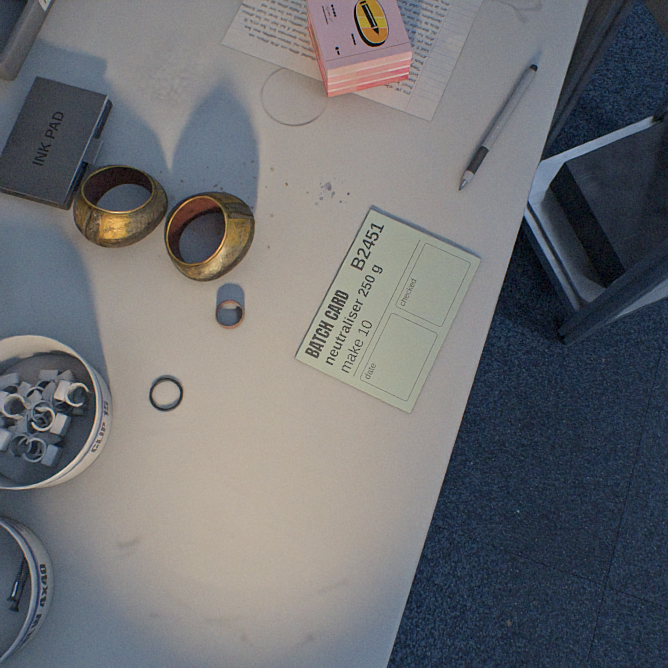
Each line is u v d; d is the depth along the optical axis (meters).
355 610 0.552
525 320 1.545
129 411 0.590
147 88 0.666
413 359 0.600
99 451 0.573
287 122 0.657
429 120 0.658
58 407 0.576
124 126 0.656
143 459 0.580
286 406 0.592
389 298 0.613
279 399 0.593
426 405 0.592
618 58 1.708
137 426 0.587
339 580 0.558
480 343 0.606
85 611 0.551
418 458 0.581
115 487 0.575
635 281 1.161
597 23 0.978
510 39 0.680
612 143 1.374
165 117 0.658
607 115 1.670
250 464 0.580
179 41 0.678
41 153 0.631
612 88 1.688
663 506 1.448
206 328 0.608
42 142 0.634
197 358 0.602
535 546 1.428
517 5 0.690
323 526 0.568
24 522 0.568
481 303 0.615
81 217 0.591
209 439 0.585
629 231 1.329
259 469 0.579
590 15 0.986
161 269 0.621
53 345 0.570
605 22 0.967
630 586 1.409
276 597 0.554
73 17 0.685
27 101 0.644
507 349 1.528
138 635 0.547
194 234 0.630
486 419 1.491
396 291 0.615
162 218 0.618
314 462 0.580
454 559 1.421
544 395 1.504
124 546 0.564
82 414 0.576
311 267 0.622
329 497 0.573
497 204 0.638
